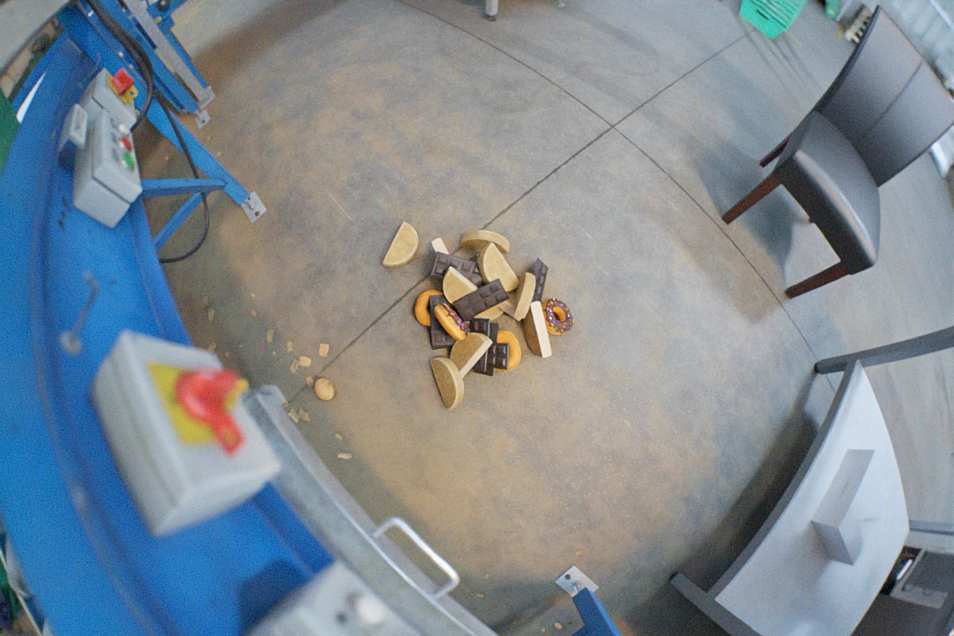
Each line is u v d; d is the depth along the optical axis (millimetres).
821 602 481
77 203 212
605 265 985
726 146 1097
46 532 56
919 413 788
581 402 902
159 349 191
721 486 829
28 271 120
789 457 830
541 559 807
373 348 942
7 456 52
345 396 914
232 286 992
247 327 961
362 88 1164
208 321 967
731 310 949
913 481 696
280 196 1060
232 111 1182
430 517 840
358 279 986
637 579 777
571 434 884
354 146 1095
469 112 1118
